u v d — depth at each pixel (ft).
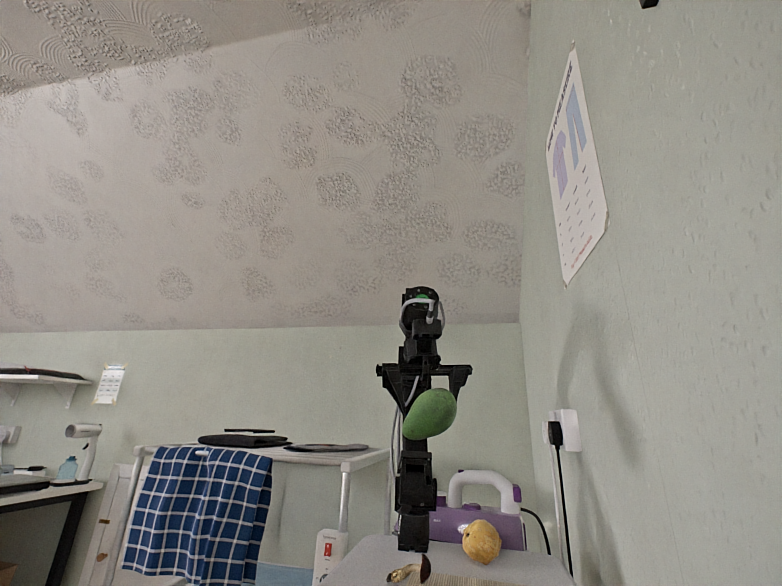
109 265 6.148
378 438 5.007
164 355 6.315
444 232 4.793
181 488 3.300
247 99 4.427
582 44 2.102
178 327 6.591
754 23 0.876
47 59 4.431
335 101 4.259
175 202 5.315
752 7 0.880
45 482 4.958
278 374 5.695
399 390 1.890
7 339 7.324
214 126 4.658
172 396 5.984
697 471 1.171
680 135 1.191
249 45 4.134
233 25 3.956
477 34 3.709
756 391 0.915
